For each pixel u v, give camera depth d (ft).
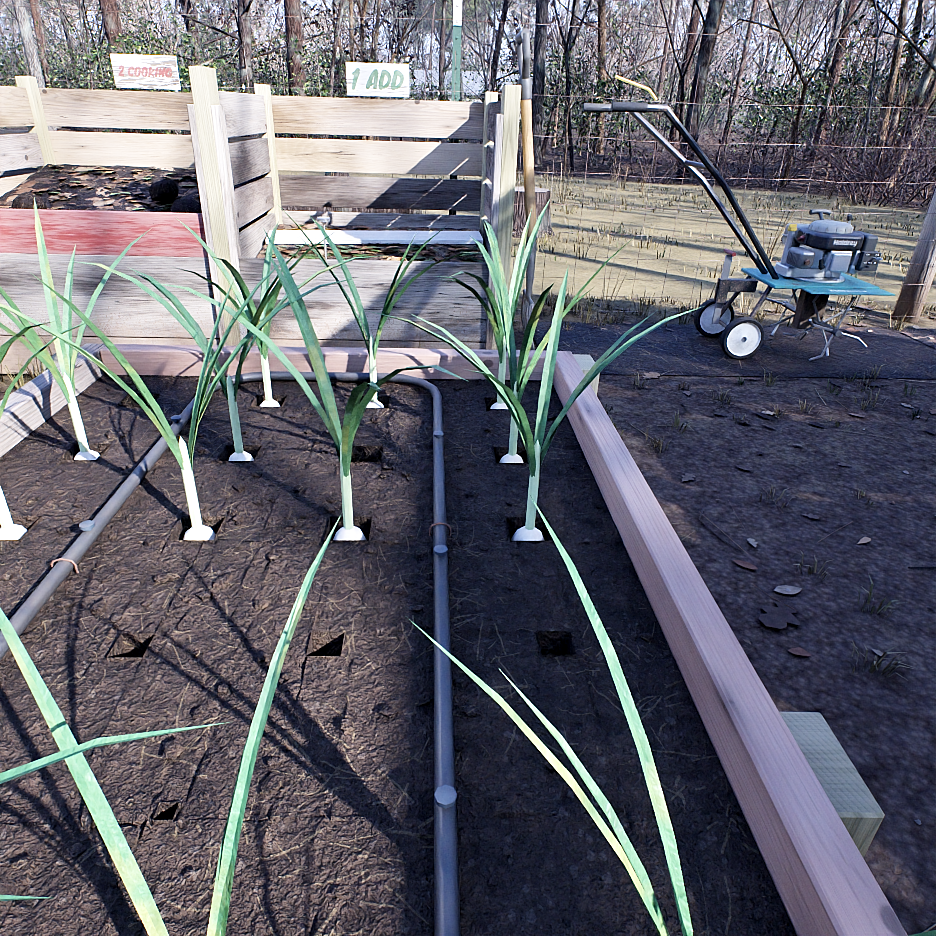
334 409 2.497
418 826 1.572
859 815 1.488
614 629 2.206
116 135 9.421
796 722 1.702
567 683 1.975
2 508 2.549
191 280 7.603
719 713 1.761
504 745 1.780
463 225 10.163
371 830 1.561
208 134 6.846
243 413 3.653
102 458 3.139
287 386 4.027
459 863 1.501
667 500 5.916
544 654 2.210
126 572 2.385
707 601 2.085
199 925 1.375
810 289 8.860
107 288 7.609
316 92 70.815
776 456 6.755
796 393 8.334
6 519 2.572
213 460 3.152
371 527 2.685
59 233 7.316
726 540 5.378
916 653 4.285
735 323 9.122
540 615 2.256
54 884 1.430
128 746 1.743
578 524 2.746
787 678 4.067
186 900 1.418
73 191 8.510
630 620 2.242
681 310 10.776
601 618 2.243
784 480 6.307
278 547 2.552
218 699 1.887
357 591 2.321
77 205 8.073
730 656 1.874
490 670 2.026
